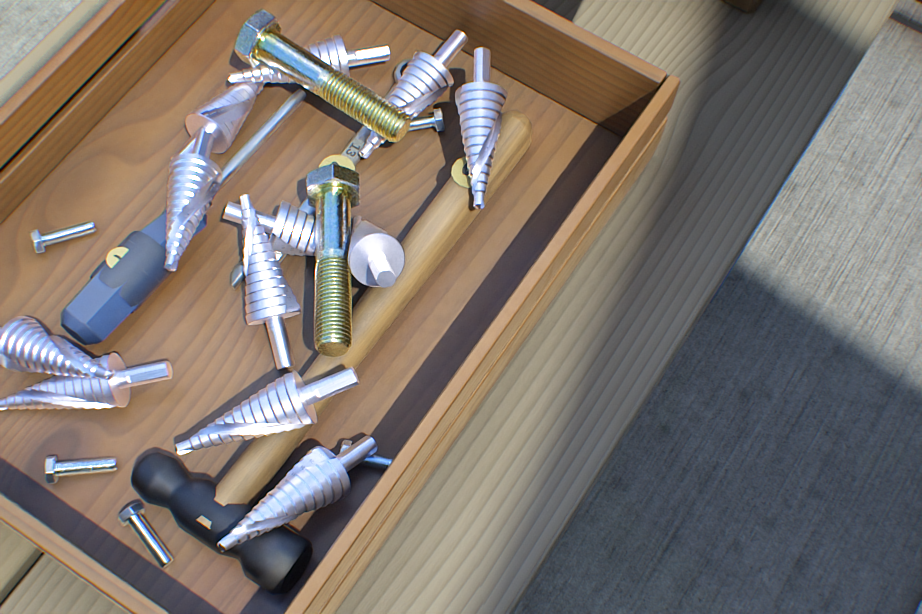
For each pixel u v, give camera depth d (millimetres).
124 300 622
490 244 667
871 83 1265
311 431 616
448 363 635
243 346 636
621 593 1025
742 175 704
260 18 667
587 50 651
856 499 1067
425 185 682
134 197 674
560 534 611
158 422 616
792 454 1083
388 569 598
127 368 629
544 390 642
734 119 721
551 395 641
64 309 615
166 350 634
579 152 695
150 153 687
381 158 689
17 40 1260
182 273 654
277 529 565
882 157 1225
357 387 627
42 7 1280
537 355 651
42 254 656
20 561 596
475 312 648
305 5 736
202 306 645
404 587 594
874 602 1027
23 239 660
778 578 1034
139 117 697
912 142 1234
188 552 587
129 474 604
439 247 637
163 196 674
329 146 692
